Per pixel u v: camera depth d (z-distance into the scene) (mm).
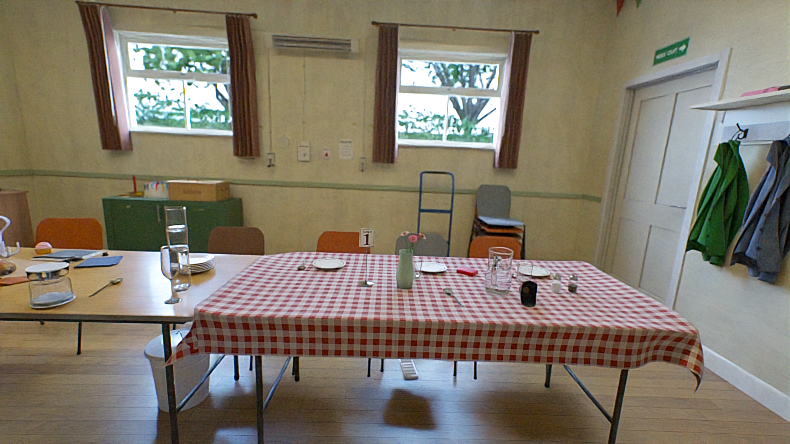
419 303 1400
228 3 3437
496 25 3536
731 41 2285
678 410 1915
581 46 3596
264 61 3548
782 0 2008
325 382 1995
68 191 3757
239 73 3419
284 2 3447
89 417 1681
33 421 1649
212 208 3392
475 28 3425
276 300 1367
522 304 1423
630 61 3220
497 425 1735
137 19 3447
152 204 3370
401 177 3815
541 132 3757
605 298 1547
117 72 3448
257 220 3870
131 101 3649
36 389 1857
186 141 3684
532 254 4029
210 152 3712
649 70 2980
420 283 1623
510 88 3523
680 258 2574
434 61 3637
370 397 1889
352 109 3661
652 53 2956
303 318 1194
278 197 3825
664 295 2836
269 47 3412
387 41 3425
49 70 3520
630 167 3285
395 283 1608
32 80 3535
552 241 4004
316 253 1974
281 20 3478
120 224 3409
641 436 1717
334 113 3664
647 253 3032
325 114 3664
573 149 3802
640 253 3096
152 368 1689
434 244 2465
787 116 1931
